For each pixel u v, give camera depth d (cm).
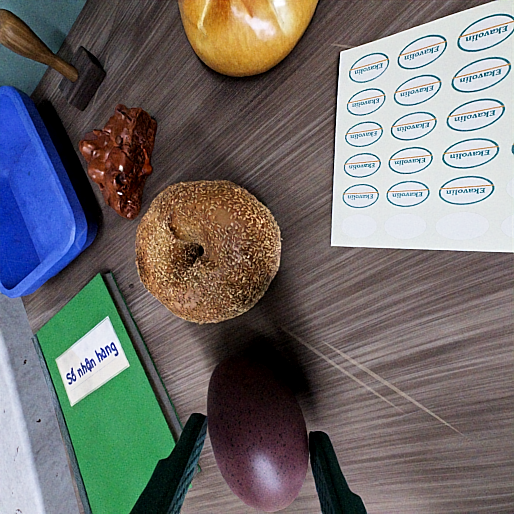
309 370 15.2
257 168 16.4
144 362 20.0
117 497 20.8
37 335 25.8
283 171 15.7
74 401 23.1
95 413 22.1
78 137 24.4
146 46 20.3
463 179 11.8
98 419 21.9
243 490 10.7
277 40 13.3
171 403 19.9
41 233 26.8
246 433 11.1
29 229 27.7
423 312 12.7
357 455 14.2
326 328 14.7
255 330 16.7
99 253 23.4
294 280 15.5
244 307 13.1
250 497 10.7
